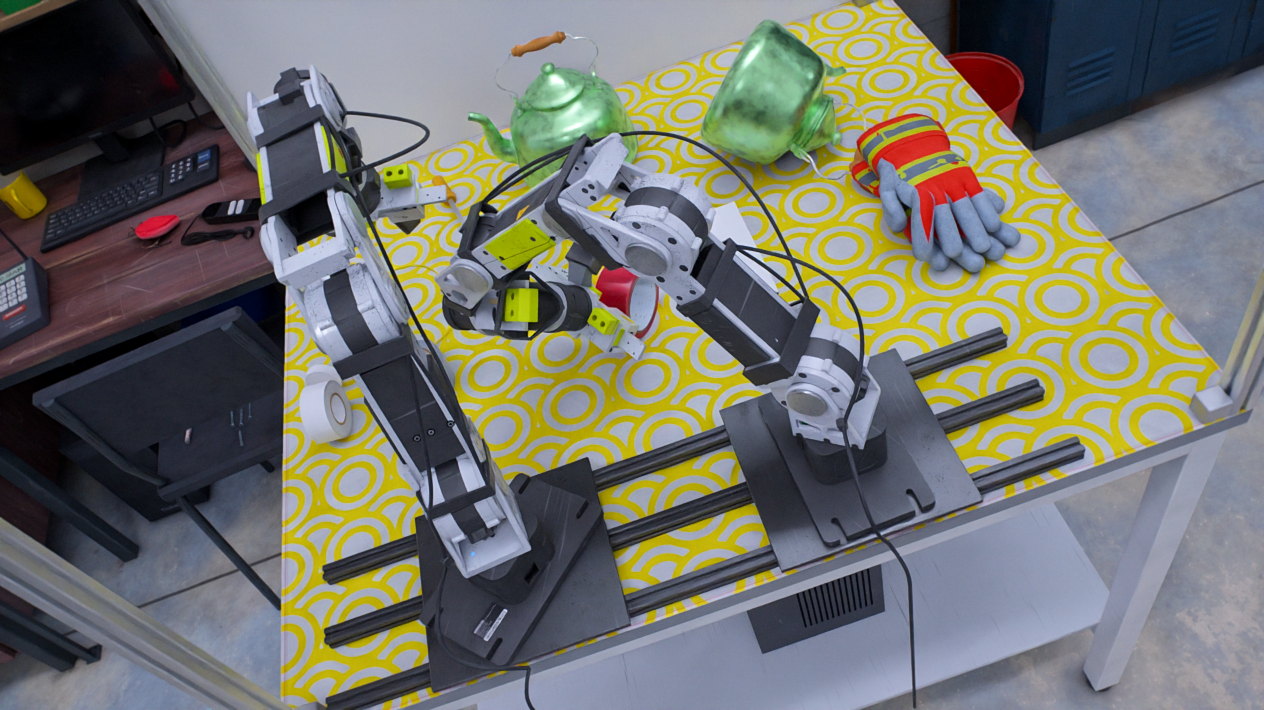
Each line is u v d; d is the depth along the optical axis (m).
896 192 1.233
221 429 1.965
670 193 0.846
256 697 0.973
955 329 1.164
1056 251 1.201
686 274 0.864
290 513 1.238
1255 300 0.891
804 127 1.343
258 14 1.428
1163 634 1.720
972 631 1.581
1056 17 2.240
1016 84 2.416
